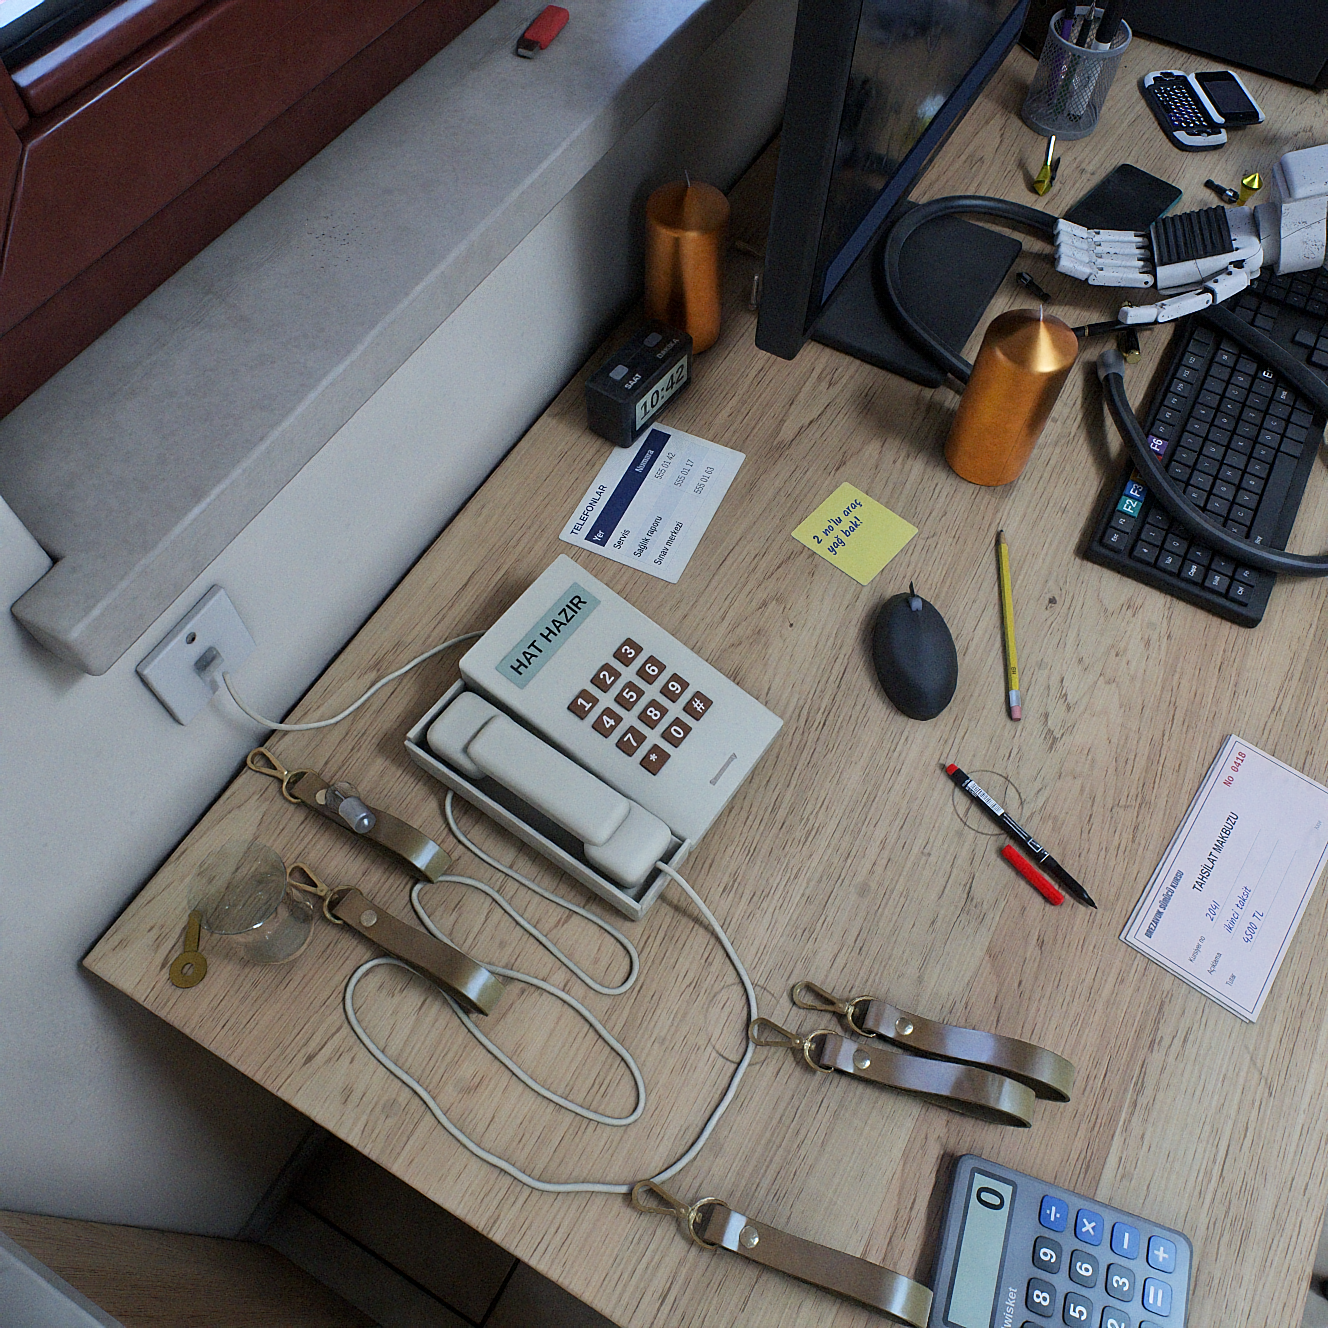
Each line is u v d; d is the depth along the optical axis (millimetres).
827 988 700
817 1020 689
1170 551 860
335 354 618
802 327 806
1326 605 862
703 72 950
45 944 672
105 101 533
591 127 741
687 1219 630
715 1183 640
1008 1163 650
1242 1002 698
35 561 532
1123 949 717
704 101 978
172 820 735
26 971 667
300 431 606
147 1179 945
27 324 572
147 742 673
